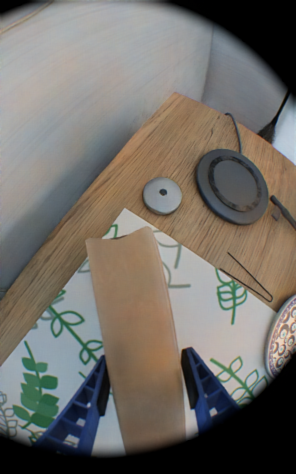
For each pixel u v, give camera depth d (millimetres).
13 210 231
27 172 216
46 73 151
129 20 163
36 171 227
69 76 174
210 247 172
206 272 164
